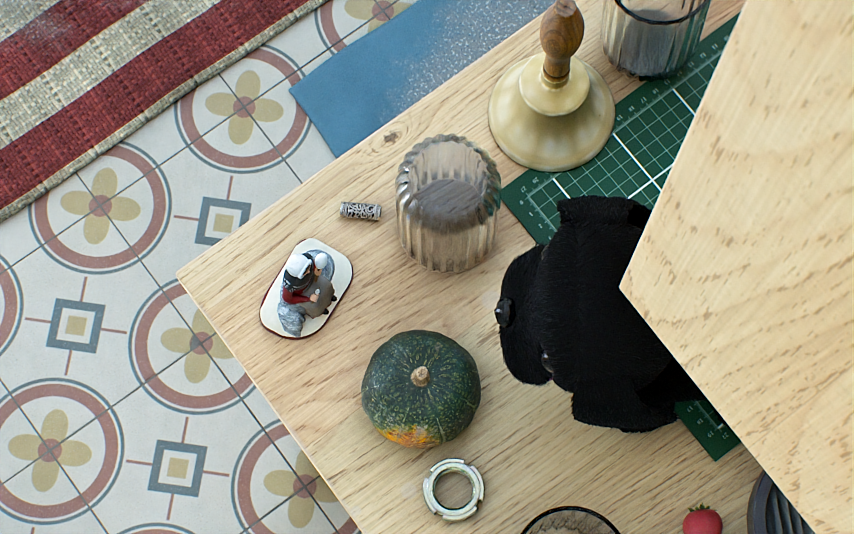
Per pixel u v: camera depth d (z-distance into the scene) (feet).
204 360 6.169
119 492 6.056
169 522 6.029
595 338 2.906
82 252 6.273
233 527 6.022
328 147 6.363
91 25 6.472
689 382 3.172
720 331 1.717
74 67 6.431
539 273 3.007
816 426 1.638
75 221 6.302
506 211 3.565
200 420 6.116
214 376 6.155
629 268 1.871
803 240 1.352
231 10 6.471
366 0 6.505
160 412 6.124
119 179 6.340
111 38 6.458
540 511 3.411
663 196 1.598
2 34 6.465
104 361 6.172
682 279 1.717
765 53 1.188
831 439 1.623
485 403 3.466
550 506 3.413
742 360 1.714
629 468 3.431
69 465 6.082
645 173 3.574
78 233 6.290
